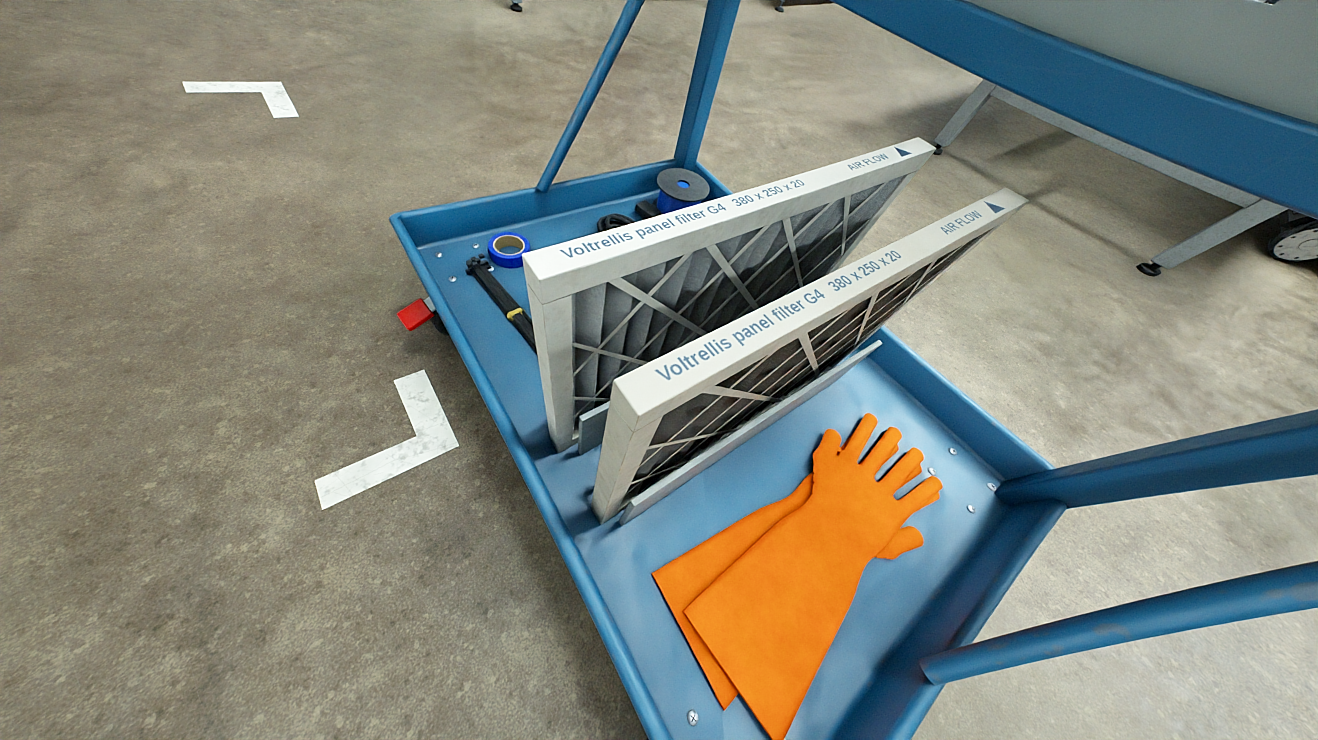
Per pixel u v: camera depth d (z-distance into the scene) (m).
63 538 0.399
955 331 0.788
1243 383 0.829
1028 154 1.337
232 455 0.455
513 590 0.424
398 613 0.399
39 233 0.570
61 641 0.363
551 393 0.274
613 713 0.385
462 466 0.485
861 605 0.357
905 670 0.314
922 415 0.491
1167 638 0.523
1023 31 0.298
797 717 0.306
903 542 0.390
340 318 0.572
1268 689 0.512
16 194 0.598
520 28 1.237
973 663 0.273
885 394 0.500
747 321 0.183
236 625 0.380
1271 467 0.295
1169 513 0.628
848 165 0.288
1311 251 1.099
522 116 0.965
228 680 0.361
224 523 0.420
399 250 0.662
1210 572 0.584
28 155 0.638
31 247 0.557
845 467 0.418
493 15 1.249
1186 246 0.956
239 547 0.411
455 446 0.496
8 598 0.374
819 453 0.422
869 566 0.377
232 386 0.496
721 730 0.294
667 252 0.218
